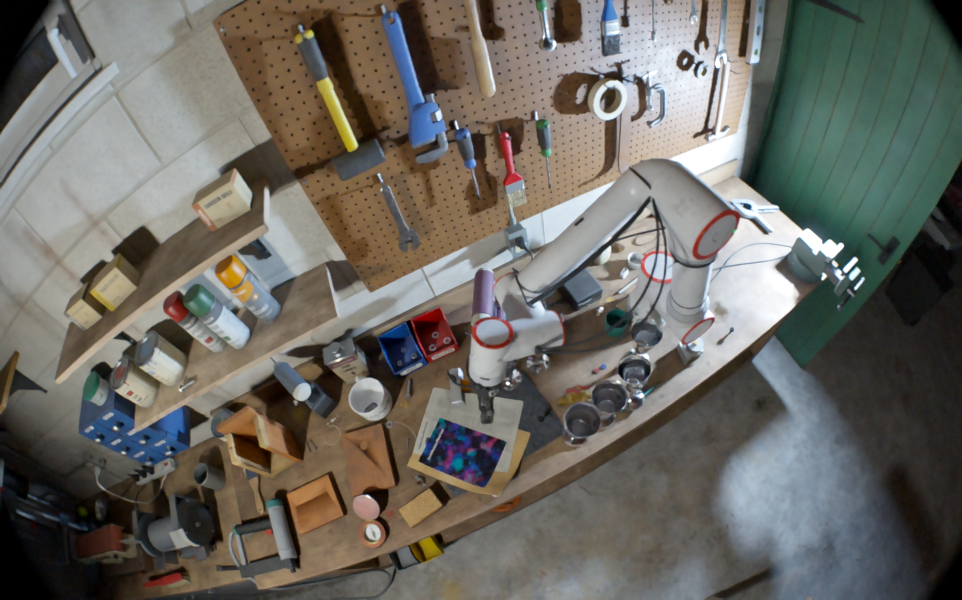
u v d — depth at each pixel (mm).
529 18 676
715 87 1036
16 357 497
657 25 787
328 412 1137
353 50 589
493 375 774
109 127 434
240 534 909
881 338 1694
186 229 662
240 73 513
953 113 466
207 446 1195
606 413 891
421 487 978
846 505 1246
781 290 1122
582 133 979
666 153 1184
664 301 967
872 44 654
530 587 1443
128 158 501
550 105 872
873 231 1040
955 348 1411
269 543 907
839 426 1506
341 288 1040
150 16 348
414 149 812
